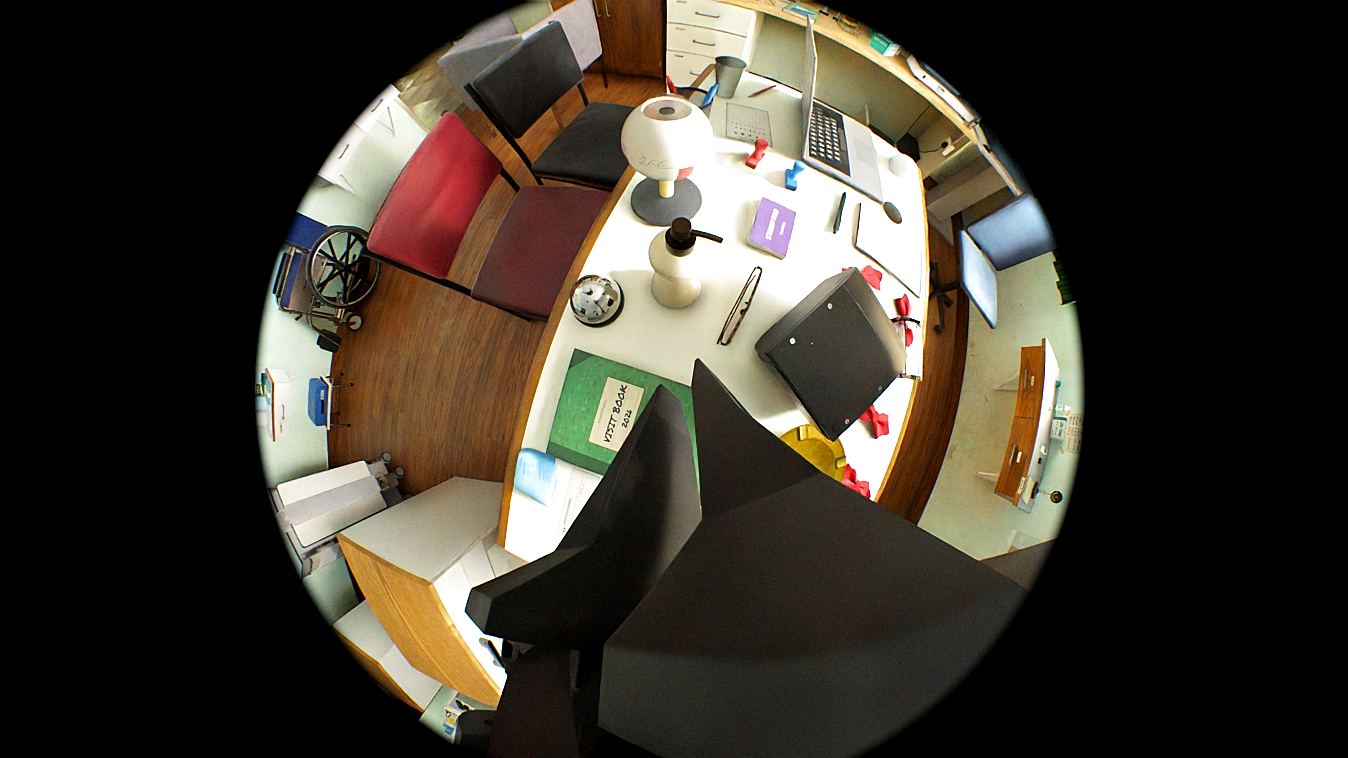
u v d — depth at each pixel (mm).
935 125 584
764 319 380
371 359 1078
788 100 358
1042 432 372
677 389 365
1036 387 407
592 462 367
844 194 363
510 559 748
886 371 251
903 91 540
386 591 353
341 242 729
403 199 273
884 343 246
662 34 653
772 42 642
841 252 378
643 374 363
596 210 611
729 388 383
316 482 482
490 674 396
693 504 70
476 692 375
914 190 374
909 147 788
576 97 1036
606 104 588
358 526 441
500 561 686
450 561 478
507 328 1104
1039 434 371
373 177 712
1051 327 414
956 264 1136
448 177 345
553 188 603
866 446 393
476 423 1117
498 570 658
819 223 375
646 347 378
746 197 371
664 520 60
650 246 251
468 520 720
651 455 67
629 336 377
